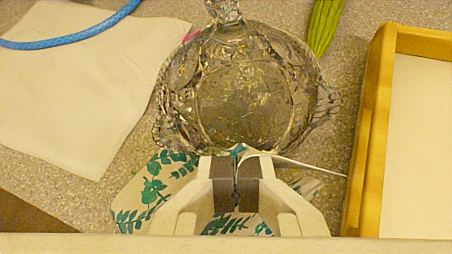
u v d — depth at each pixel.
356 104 0.291
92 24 0.429
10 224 1.181
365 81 0.266
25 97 0.365
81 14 0.448
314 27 0.321
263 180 0.091
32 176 0.301
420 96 0.255
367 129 0.236
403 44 0.271
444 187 0.212
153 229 0.072
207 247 0.059
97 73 0.369
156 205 0.247
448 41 0.250
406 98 0.256
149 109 0.326
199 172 0.097
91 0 0.467
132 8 0.425
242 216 0.165
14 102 0.365
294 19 0.372
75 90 0.359
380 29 0.268
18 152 0.321
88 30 0.401
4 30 0.457
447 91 0.254
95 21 0.432
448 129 0.235
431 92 0.256
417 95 0.256
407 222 0.203
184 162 0.282
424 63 0.273
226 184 0.094
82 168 0.296
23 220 1.182
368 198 0.177
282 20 0.374
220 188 0.095
